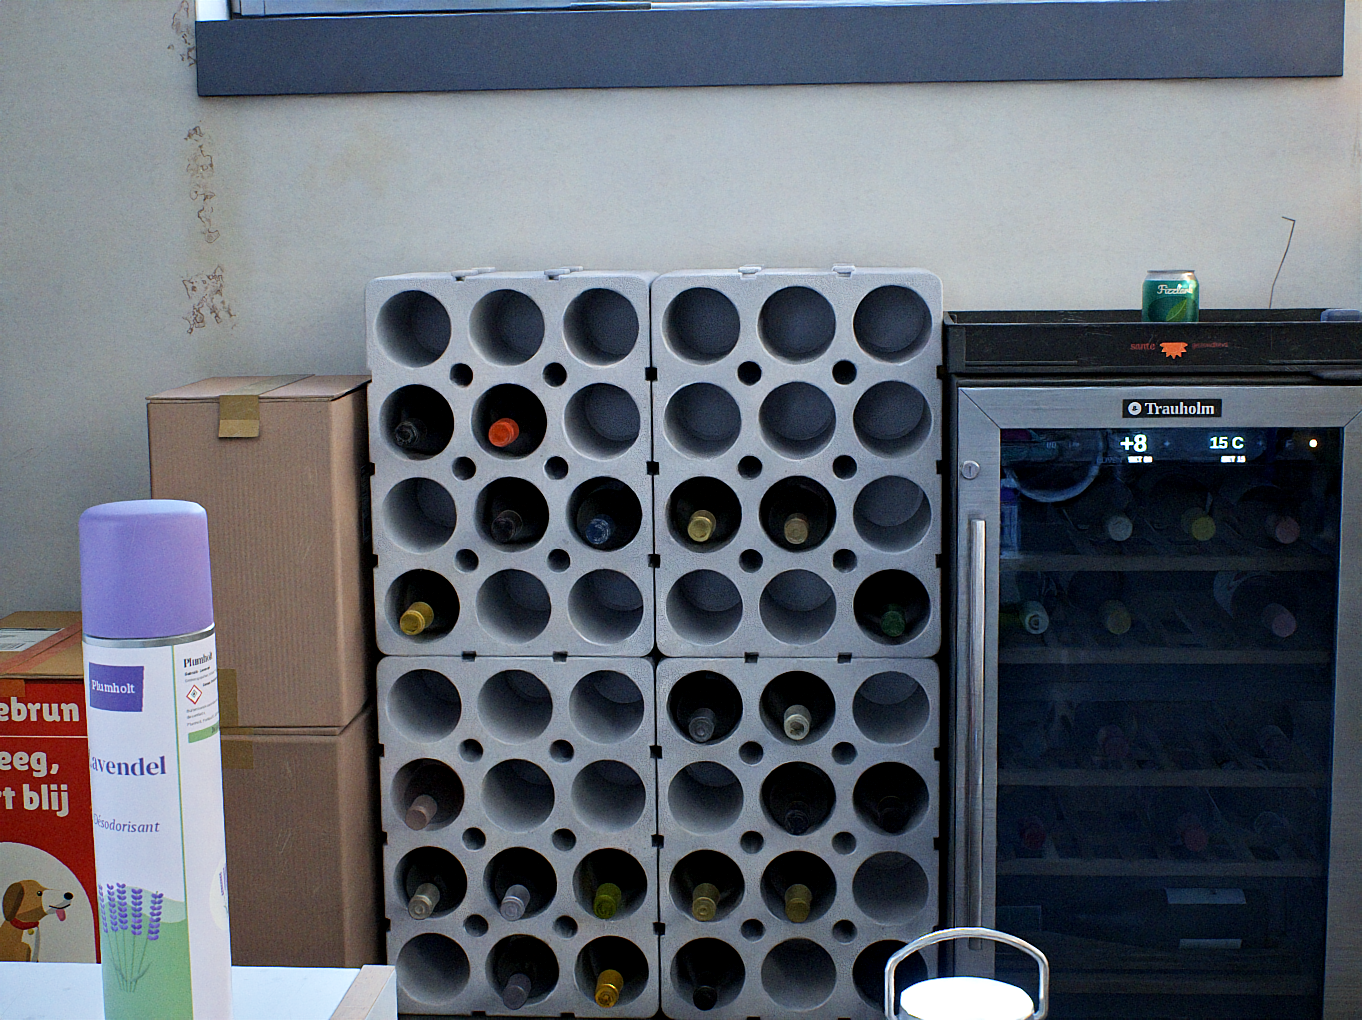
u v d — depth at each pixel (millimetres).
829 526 2639
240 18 2908
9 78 2794
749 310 2524
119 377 2842
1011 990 809
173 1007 820
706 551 2582
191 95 2778
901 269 2597
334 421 2486
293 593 2515
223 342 2824
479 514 2634
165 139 2790
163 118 2786
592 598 2799
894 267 2700
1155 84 2682
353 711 2580
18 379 2853
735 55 2698
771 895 2690
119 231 2813
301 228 2793
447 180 2769
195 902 819
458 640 2614
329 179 2781
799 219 2742
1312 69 2645
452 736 2632
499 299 2740
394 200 2778
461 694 2623
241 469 2495
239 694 2535
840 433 2537
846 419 2534
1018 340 2390
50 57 2785
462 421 2574
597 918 2654
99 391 2847
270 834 2550
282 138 2778
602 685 2843
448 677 2622
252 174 2788
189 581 805
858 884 2717
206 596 816
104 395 2847
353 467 2594
